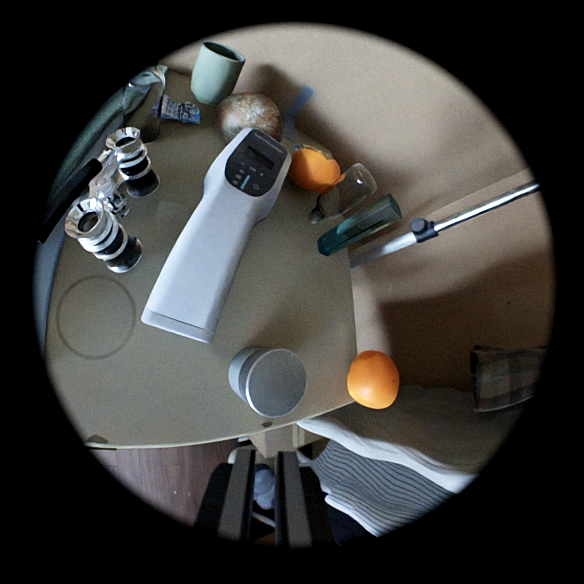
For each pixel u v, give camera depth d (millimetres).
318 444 877
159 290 86
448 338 502
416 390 435
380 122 312
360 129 335
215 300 102
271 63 209
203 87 168
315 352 206
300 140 307
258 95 173
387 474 215
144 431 96
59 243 84
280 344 183
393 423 224
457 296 498
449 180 437
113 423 85
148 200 138
